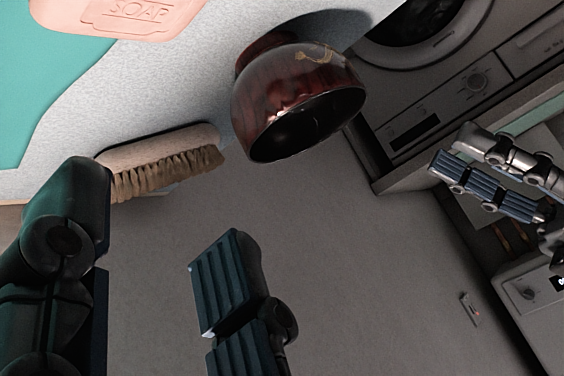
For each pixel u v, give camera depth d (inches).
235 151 34.53
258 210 32.62
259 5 14.06
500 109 45.59
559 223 15.35
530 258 58.84
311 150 45.41
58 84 12.89
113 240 21.89
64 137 15.47
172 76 15.24
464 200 67.48
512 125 51.56
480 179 16.66
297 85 13.98
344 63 14.92
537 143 62.64
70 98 13.81
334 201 43.09
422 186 64.66
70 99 13.85
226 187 31.17
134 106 15.77
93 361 3.42
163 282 22.80
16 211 19.01
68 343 3.41
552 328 56.04
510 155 14.35
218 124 20.01
